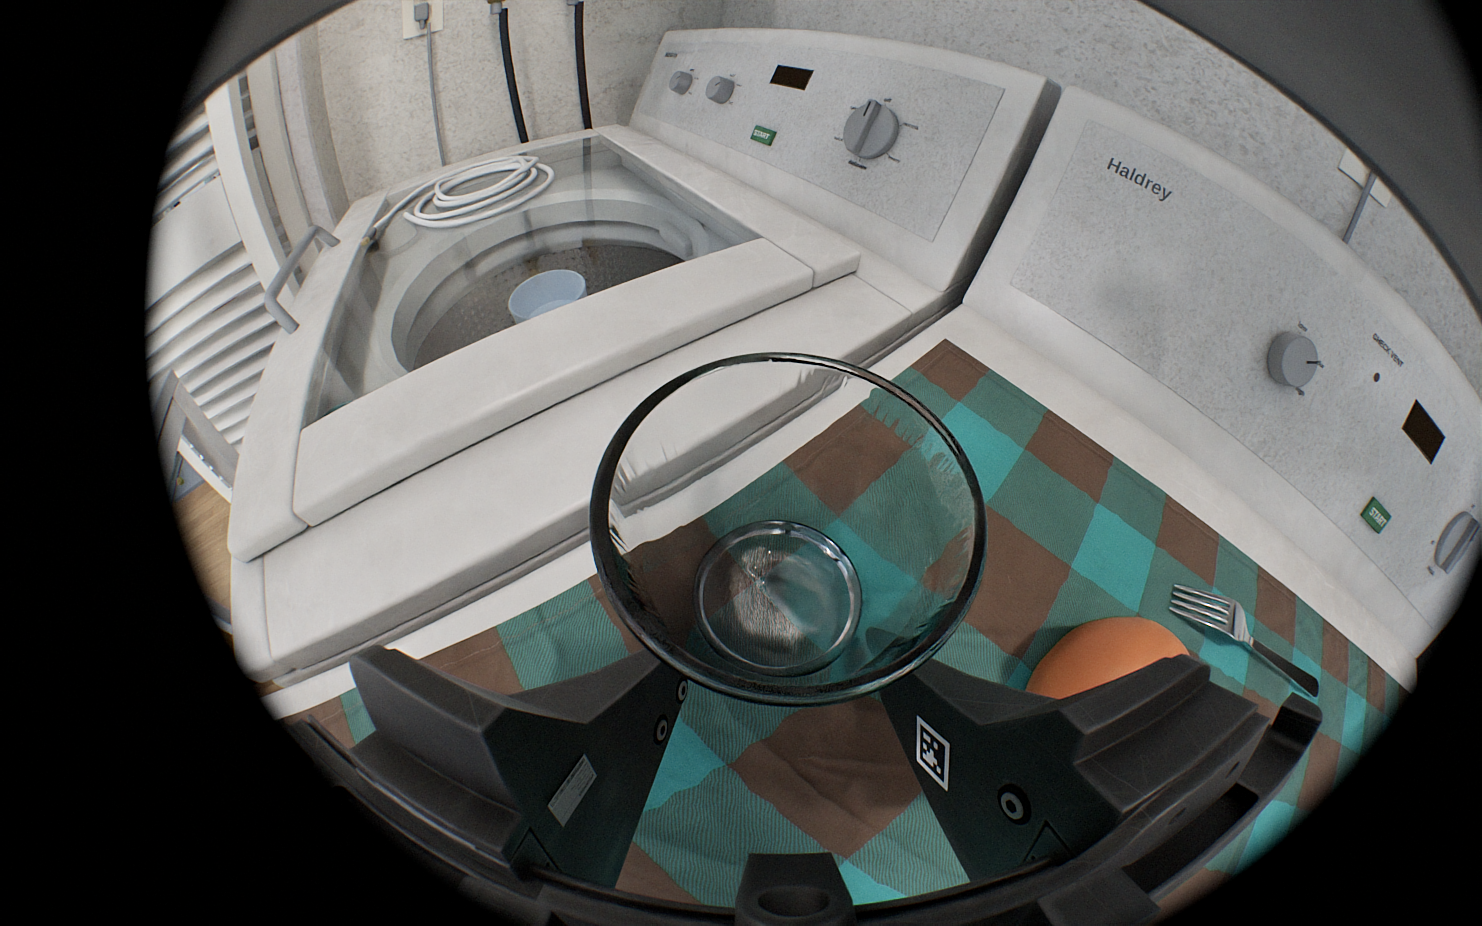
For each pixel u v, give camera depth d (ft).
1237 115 0.786
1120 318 0.759
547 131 2.004
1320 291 0.440
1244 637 0.279
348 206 1.100
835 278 0.970
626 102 2.310
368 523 0.273
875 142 1.066
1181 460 0.644
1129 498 0.561
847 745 0.264
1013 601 0.419
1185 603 0.370
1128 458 0.642
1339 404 0.397
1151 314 0.714
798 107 1.276
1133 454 0.651
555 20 1.603
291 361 0.322
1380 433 0.299
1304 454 0.452
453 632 0.236
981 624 0.393
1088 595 0.418
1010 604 0.415
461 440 0.424
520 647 0.263
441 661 0.198
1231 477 0.577
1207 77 0.811
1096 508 0.545
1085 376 0.813
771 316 0.835
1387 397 0.294
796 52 1.275
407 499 0.336
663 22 2.122
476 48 1.339
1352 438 0.360
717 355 0.720
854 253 0.984
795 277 0.859
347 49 0.683
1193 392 0.651
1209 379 0.628
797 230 1.036
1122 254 0.749
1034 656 0.352
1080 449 0.650
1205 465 0.623
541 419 0.528
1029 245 0.884
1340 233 0.601
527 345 0.565
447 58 1.232
